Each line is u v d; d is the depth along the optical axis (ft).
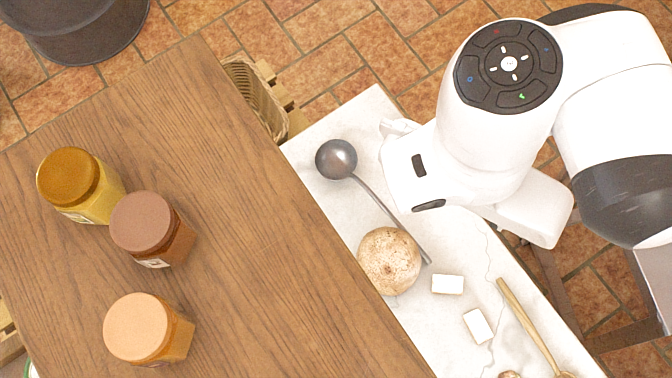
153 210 2.059
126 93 2.508
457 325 3.439
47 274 2.299
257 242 2.275
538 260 6.014
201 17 7.644
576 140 1.547
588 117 1.516
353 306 2.177
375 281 3.335
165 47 7.553
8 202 2.401
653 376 5.993
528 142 1.505
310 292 2.203
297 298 2.200
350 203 3.703
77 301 2.259
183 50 2.550
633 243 1.500
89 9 6.814
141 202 2.071
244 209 2.318
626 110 1.470
